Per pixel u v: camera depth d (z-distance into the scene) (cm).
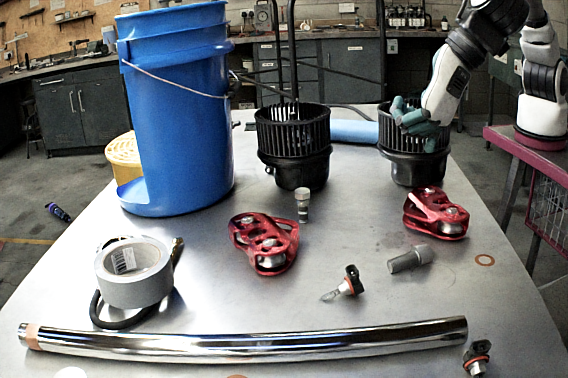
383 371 44.3
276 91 201.3
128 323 52.4
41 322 53.4
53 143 387.1
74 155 396.9
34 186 332.5
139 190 92.3
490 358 43.2
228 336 46.6
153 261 61.7
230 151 85.5
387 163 97.2
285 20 407.9
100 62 354.0
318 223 75.2
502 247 63.2
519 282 54.7
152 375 45.6
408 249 65.7
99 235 76.0
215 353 45.5
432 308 52.8
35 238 251.0
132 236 69.0
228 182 86.3
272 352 45.3
